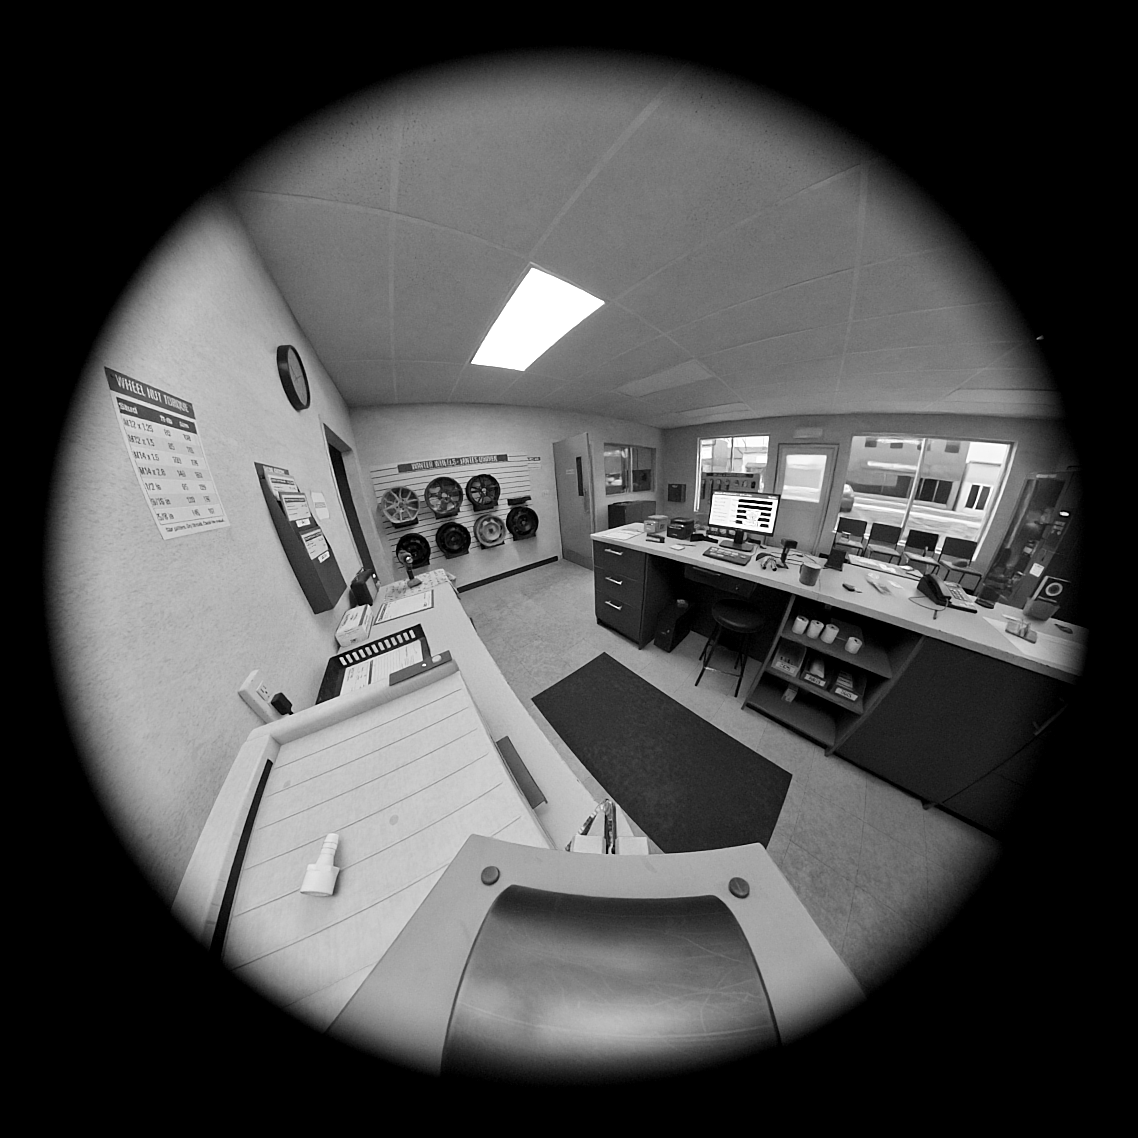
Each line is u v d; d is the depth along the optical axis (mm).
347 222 331
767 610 1421
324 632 657
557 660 1859
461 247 577
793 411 2728
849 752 686
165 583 156
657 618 1799
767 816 656
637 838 66
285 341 549
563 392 2603
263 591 397
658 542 1574
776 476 3538
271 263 327
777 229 416
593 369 1991
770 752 923
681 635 1848
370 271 557
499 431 2890
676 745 1085
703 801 793
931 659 429
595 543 1928
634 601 1751
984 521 1211
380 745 240
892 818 429
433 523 2706
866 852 384
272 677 344
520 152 265
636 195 406
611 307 1082
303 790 163
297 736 221
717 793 811
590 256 701
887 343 780
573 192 404
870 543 2541
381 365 1299
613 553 1789
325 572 676
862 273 440
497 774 220
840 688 764
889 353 859
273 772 170
